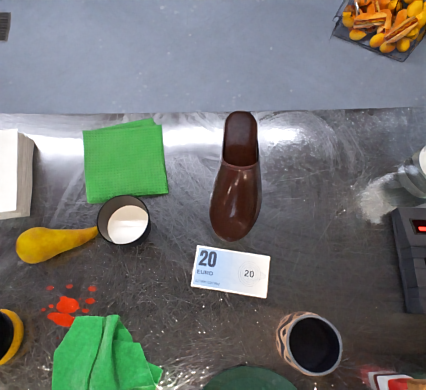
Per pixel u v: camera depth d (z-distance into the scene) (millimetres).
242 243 645
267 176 689
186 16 1988
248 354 586
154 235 650
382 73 1864
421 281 574
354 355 586
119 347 578
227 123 707
